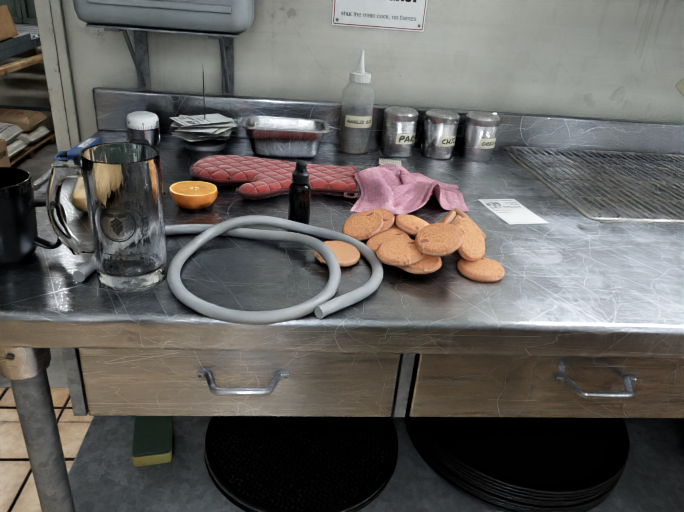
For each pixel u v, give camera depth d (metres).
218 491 0.925
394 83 1.239
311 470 0.960
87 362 0.652
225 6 0.943
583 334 0.631
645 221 0.893
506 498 0.905
